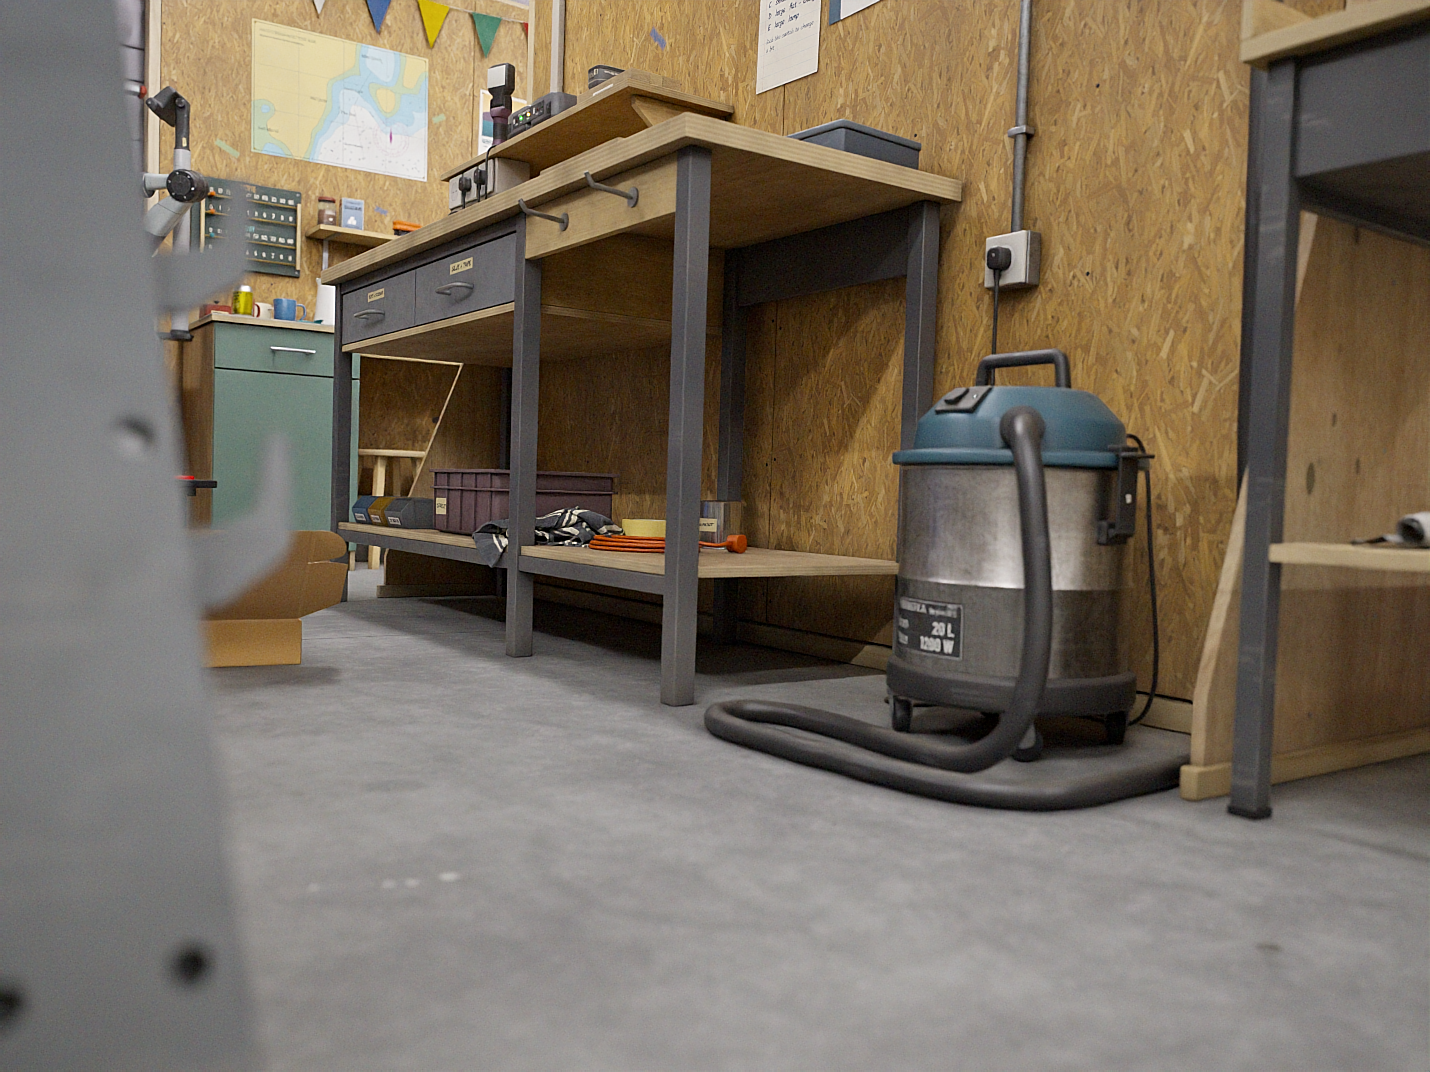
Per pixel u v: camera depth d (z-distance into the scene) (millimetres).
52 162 472
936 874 1065
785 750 1488
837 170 1933
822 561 2111
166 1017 379
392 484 4735
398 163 4858
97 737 399
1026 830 1216
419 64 4887
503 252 2363
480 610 3138
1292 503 1444
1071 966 864
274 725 1608
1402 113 1168
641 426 3007
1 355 431
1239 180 1683
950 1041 739
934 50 2172
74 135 482
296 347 4161
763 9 2592
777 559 2128
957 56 2126
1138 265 1818
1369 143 1194
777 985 814
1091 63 1890
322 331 4205
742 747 1566
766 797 1314
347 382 3220
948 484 1565
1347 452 1512
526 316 2283
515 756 1472
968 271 2102
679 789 1336
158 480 446
